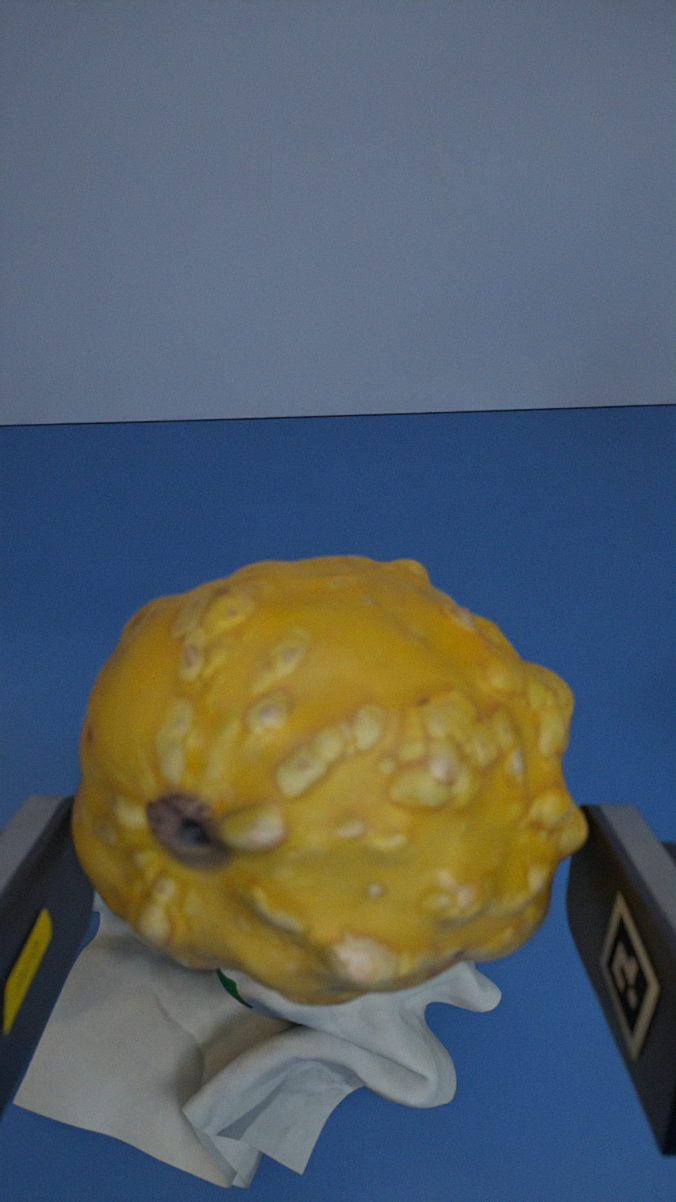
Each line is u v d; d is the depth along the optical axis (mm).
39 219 593
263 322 681
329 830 78
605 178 627
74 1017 385
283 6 514
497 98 573
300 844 78
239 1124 348
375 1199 363
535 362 751
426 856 82
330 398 751
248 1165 356
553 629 600
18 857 93
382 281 667
